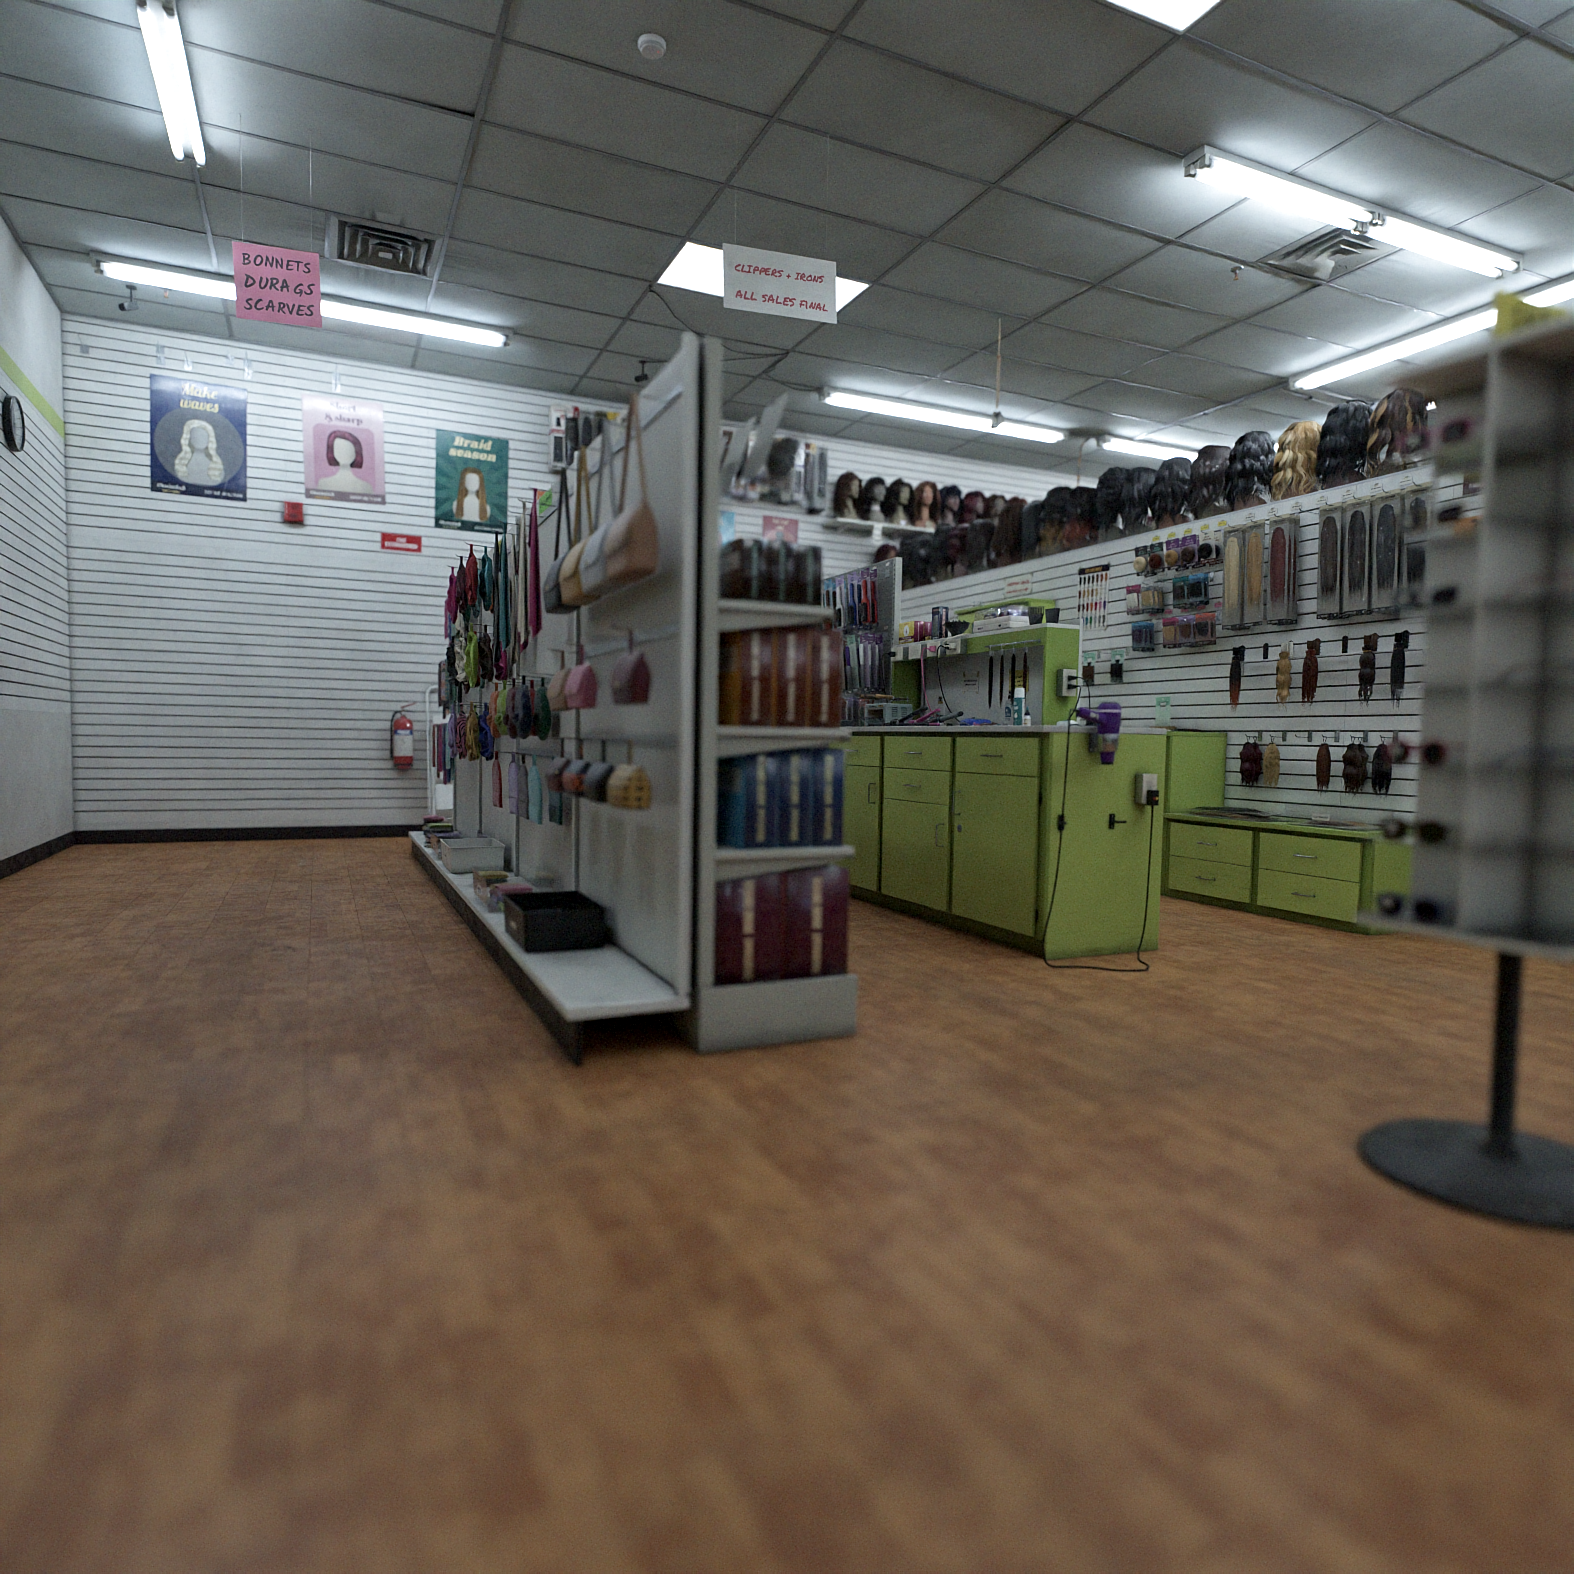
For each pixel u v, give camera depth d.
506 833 5.165
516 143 4.836
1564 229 5.475
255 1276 1.548
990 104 4.494
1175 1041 2.857
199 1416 1.233
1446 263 5.883
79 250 6.032
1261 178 4.903
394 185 5.224
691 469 2.578
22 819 5.890
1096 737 3.917
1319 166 4.914
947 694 5.468
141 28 4.107
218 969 3.512
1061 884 3.905
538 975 2.870
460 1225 1.717
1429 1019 3.144
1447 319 6.642
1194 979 3.619
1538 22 3.942
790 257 4.682
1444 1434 1.242
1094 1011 3.161
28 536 6.072
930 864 4.556
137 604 7.196
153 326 7.123
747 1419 1.242
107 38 4.172
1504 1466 1.190
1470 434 1.866
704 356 2.592
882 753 4.976
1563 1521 1.108
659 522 2.823
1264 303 6.436
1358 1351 1.407
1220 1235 1.731
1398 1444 1.222
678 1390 1.295
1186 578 5.906
